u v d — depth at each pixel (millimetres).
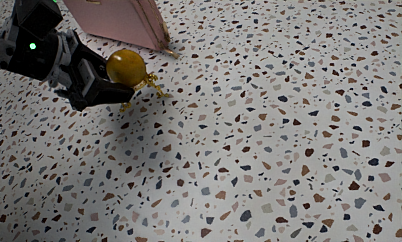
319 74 417
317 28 472
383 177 328
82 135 389
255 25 487
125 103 414
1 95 454
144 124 391
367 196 318
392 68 415
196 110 397
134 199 333
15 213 333
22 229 321
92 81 297
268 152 355
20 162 374
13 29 248
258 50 452
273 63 435
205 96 409
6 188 353
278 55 443
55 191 346
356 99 389
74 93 281
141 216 322
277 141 362
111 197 337
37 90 449
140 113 402
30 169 366
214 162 352
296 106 389
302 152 352
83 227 319
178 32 493
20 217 330
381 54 432
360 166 337
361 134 360
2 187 354
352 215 308
